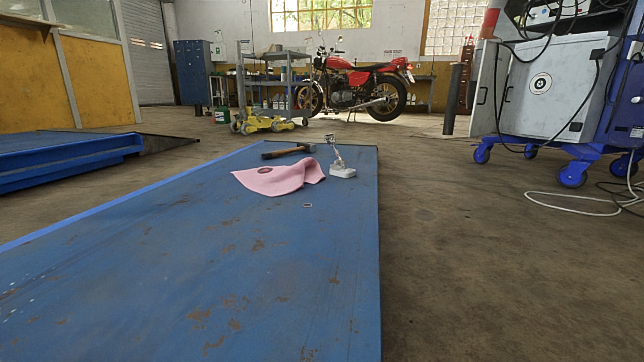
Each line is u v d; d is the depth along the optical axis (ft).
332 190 2.598
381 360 0.947
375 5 22.470
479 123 5.082
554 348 1.661
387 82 13.565
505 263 2.498
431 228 3.131
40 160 4.327
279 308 1.166
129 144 5.896
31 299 1.193
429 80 22.992
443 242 2.837
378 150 7.438
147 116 16.065
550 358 1.597
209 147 7.458
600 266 2.478
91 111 10.652
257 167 3.349
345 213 2.103
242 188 2.611
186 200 2.301
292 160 3.726
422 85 23.243
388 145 8.194
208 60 26.705
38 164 4.305
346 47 23.984
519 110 5.206
